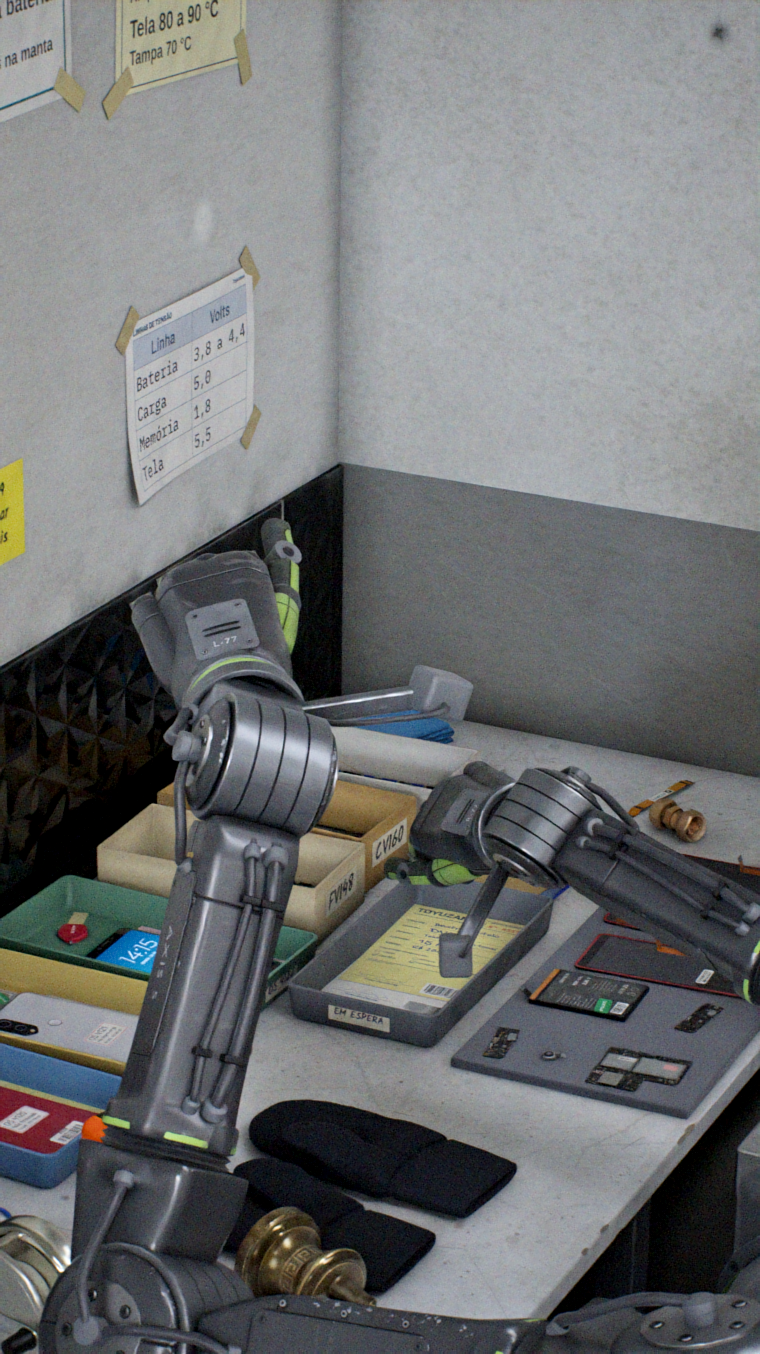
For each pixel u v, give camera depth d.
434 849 2.398
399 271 3.007
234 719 1.705
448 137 2.942
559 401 2.977
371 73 2.956
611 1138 2.398
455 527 3.065
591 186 2.897
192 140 2.750
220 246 2.825
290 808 1.709
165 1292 1.638
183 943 1.692
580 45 2.859
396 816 2.800
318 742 1.715
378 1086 2.468
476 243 2.964
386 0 2.926
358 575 3.127
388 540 3.101
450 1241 2.265
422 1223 2.287
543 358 2.971
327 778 1.711
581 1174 2.350
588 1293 3.273
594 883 2.209
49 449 2.633
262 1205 2.278
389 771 2.966
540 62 2.880
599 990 2.588
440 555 3.082
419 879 2.436
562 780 2.250
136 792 2.844
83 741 2.746
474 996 2.577
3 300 2.534
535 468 3.009
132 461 2.746
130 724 2.814
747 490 2.923
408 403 3.046
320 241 2.989
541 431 2.995
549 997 2.577
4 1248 2.106
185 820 1.712
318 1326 1.596
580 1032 2.532
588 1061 2.490
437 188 2.963
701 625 2.985
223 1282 1.680
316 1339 1.595
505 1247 2.258
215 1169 1.689
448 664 3.115
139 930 2.673
